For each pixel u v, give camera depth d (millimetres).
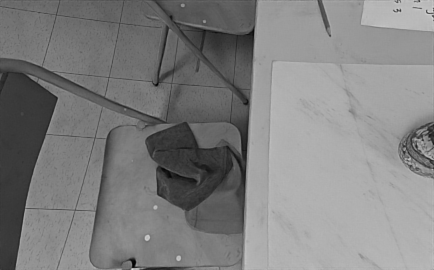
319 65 475
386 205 404
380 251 386
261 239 392
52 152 1203
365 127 439
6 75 477
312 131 438
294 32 499
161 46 986
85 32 1388
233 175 673
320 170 419
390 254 385
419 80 462
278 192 409
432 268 381
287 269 379
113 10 1427
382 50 484
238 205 656
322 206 403
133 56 1347
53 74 532
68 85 556
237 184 659
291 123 443
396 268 380
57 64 1334
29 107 525
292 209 402
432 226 396
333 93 458
